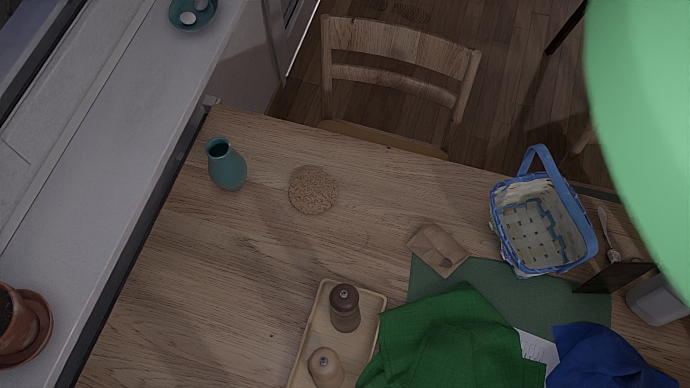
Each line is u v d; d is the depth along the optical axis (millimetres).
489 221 1077
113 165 959
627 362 927
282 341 978
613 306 1000
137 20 1107
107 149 973
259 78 1863
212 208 1096
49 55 911
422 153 1473
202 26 1069
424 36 1224
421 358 944
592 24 185
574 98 2094
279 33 1948
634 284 1018
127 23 1092
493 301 1006
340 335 976
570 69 2156
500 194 1016
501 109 2076
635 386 910
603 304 1001
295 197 1091
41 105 892
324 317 991
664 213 148
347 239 1063
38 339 821
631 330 981
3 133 845
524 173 984
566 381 930
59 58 909
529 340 974
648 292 923
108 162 962
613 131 164
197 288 1023
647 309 952
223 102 1615
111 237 899
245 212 1091
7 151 847
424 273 1031
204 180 1124
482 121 2053
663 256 150
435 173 1125
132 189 938
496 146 2004
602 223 1061
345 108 2085
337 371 799
